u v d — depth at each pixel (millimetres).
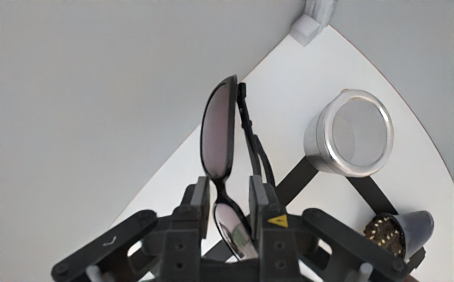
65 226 170
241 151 263
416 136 223
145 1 86
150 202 275
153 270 265
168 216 102
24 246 119
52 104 83
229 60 205
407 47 164
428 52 139
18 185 87
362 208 230
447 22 88
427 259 194
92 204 192
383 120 153
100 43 85
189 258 63
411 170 221
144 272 84
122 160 185
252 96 267
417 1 108
